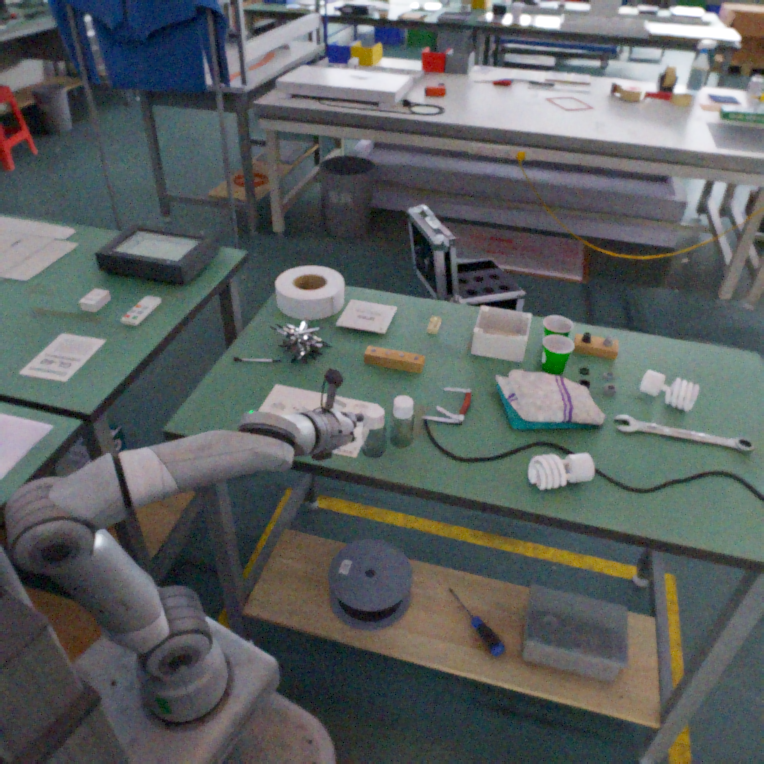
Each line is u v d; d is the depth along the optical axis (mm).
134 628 840
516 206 3627
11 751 577
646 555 1766
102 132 4967
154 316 1470
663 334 2889
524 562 1904
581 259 3412
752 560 974
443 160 4042
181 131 5016
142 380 2545
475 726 1529
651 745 1403
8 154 4266
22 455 1111
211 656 989
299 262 3347
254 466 797
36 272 1614
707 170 2736
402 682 1611
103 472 722
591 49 6974
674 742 1506
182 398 2463
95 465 732
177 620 907
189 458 760
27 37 4941
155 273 1572
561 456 1141
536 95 3315
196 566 1868
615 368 1351
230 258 1699
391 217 3816
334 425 908
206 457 767
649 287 3225
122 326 1435
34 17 4498
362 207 3499
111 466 726
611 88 3366
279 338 1411
